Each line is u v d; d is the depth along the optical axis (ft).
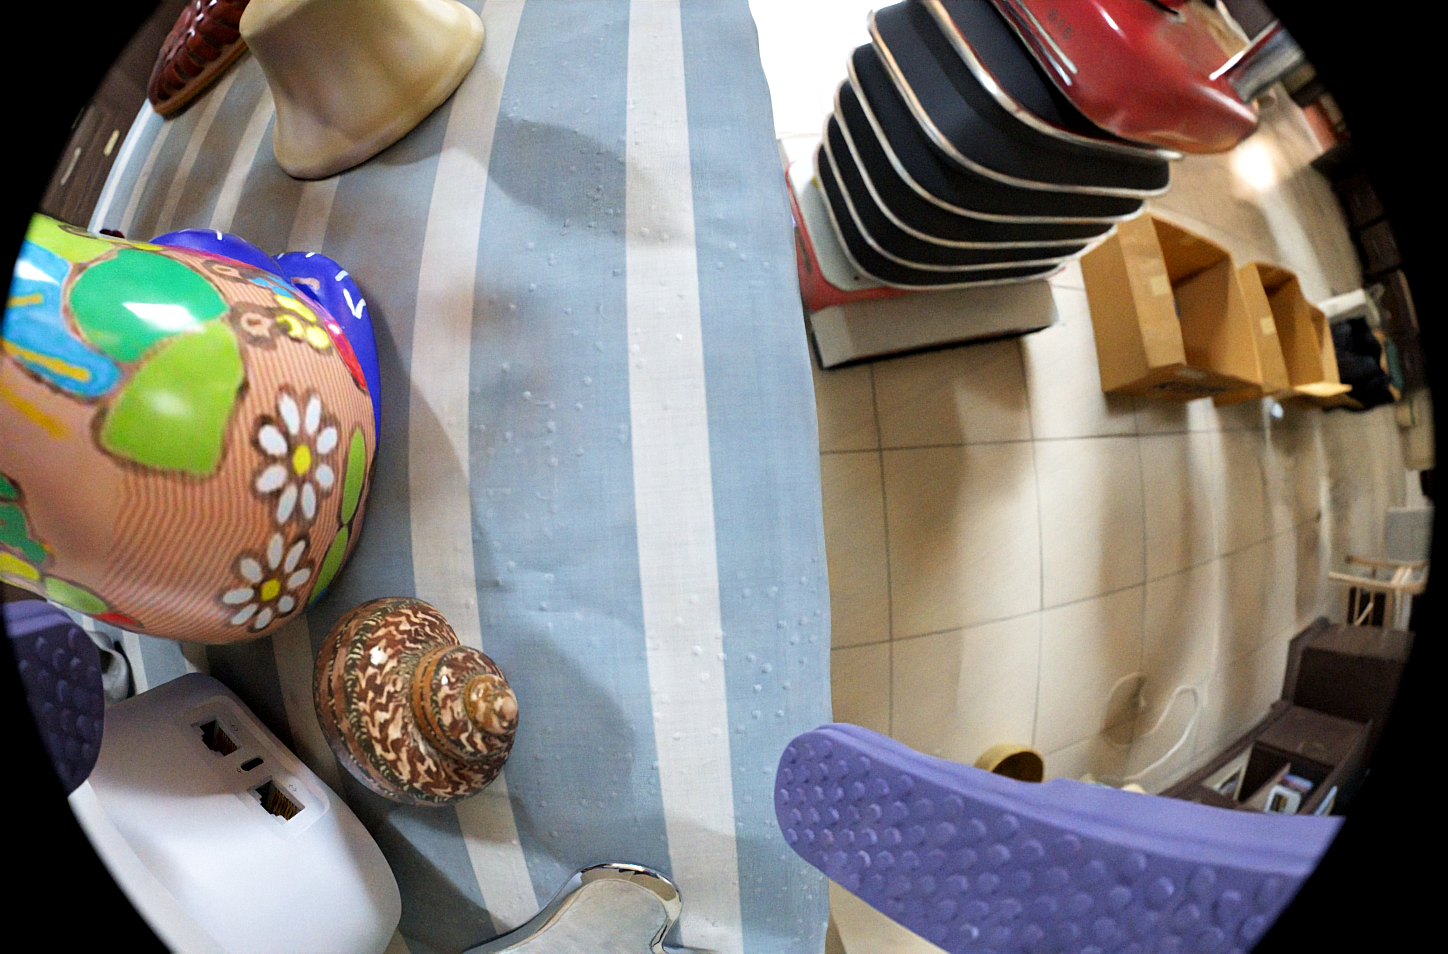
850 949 1.349
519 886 0.308
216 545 0.176
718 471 0.341
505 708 0.250
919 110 1.498
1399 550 3.291
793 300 0.362
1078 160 1.421
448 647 0.273
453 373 0.340
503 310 0.345
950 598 3.291
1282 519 3.511
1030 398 3.435
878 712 3.210
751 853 0.319
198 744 0.212
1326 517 3.579
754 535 0.339
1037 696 3.259
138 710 0.184
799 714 0.332
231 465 0.181
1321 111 5.313
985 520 3.345
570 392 0.342
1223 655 3.343
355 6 0.229
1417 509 2.774
